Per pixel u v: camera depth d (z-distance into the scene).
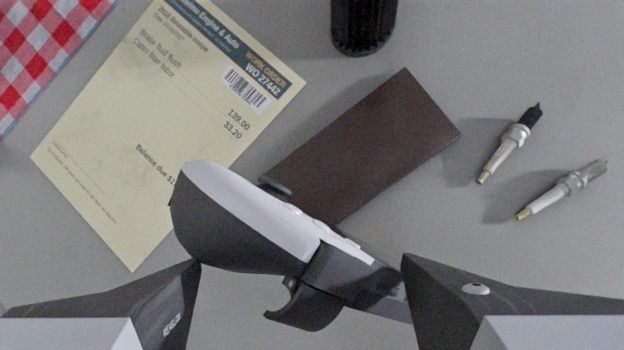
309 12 0.364
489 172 0.315
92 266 0.416
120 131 0.410
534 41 0.317
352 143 0.340
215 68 0.385
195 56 0.391
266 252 0.109
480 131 0.325
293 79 0.365
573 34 0.310
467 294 0.086
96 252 0.415
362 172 0.337
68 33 0.431
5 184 0.448
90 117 0.420
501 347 0.067
